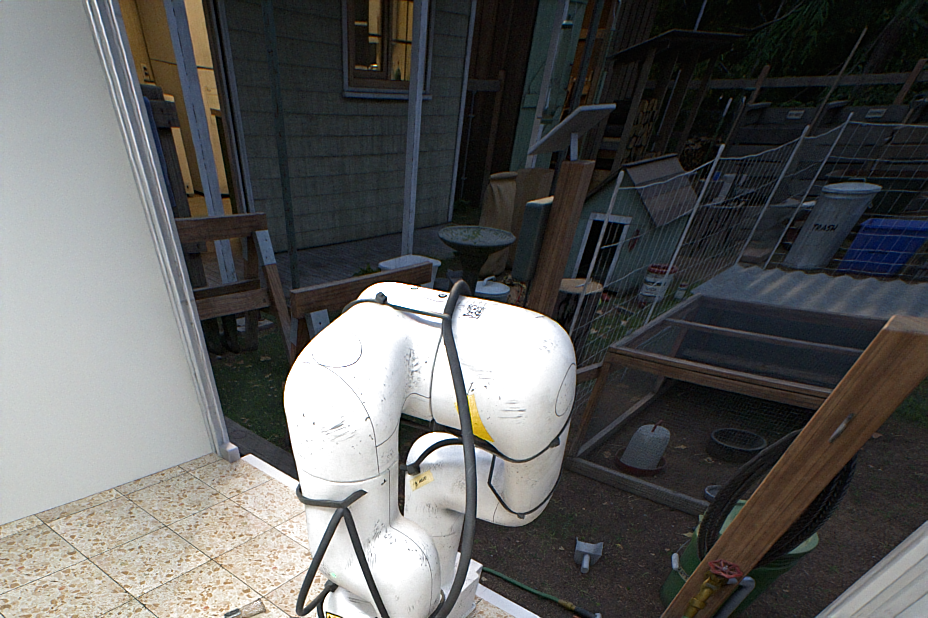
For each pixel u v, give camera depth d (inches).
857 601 17.13
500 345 12.30
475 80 272.12
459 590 11.26
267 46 114.36
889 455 109.85
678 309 102.24
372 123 226.43
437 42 233.98
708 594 44.41
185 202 128.14
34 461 32.07
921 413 124.61
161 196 29.74
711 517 48.22
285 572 30.99
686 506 92.78
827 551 86.33
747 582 45.33
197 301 111.95
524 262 78.87
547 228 76.77
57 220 27.86
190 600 28.76
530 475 15.66
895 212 220.60
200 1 249.94
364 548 14.95
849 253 213.83
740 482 44.82
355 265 214.76
